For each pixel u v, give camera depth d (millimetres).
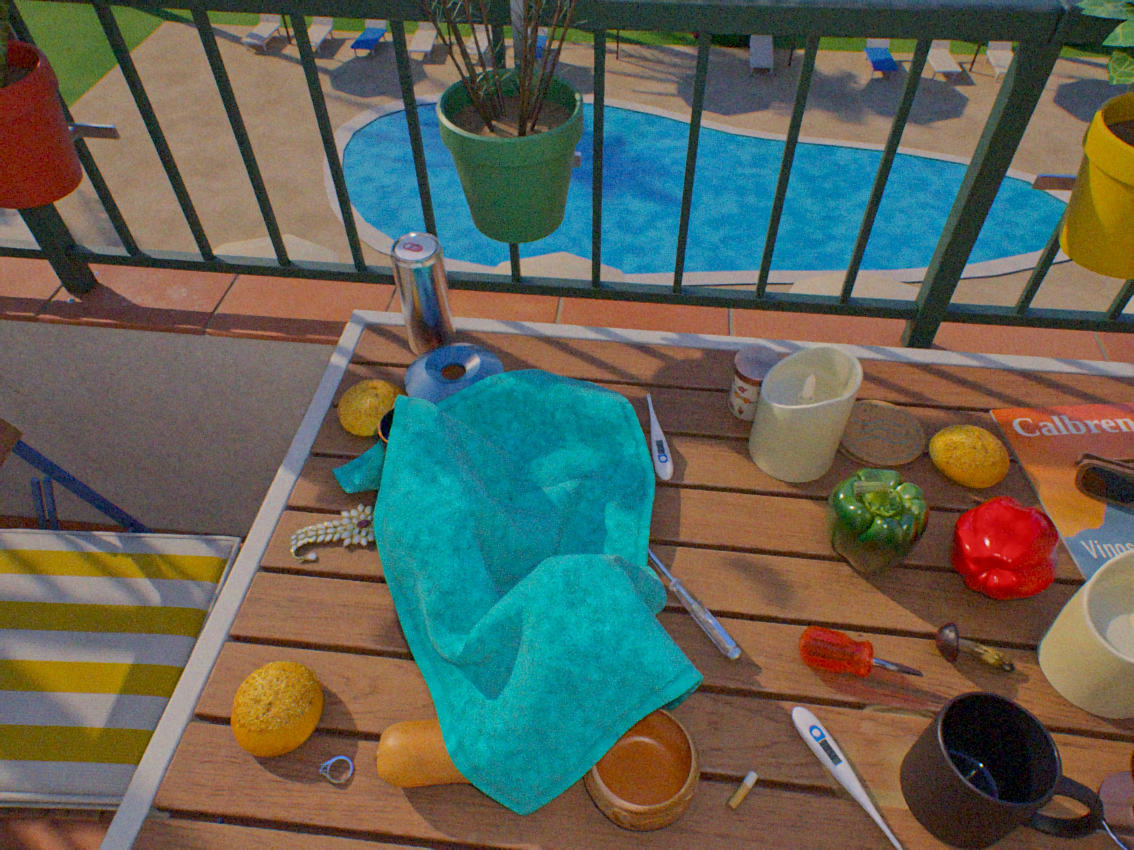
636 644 560
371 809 630
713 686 696
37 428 1398
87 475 1488
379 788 640
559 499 782
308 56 920
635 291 1104
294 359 1196
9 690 953
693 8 818
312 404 925
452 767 610
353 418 872
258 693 656
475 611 609
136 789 644
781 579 763
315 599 754
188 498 1506
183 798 638
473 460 735
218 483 1458
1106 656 626
